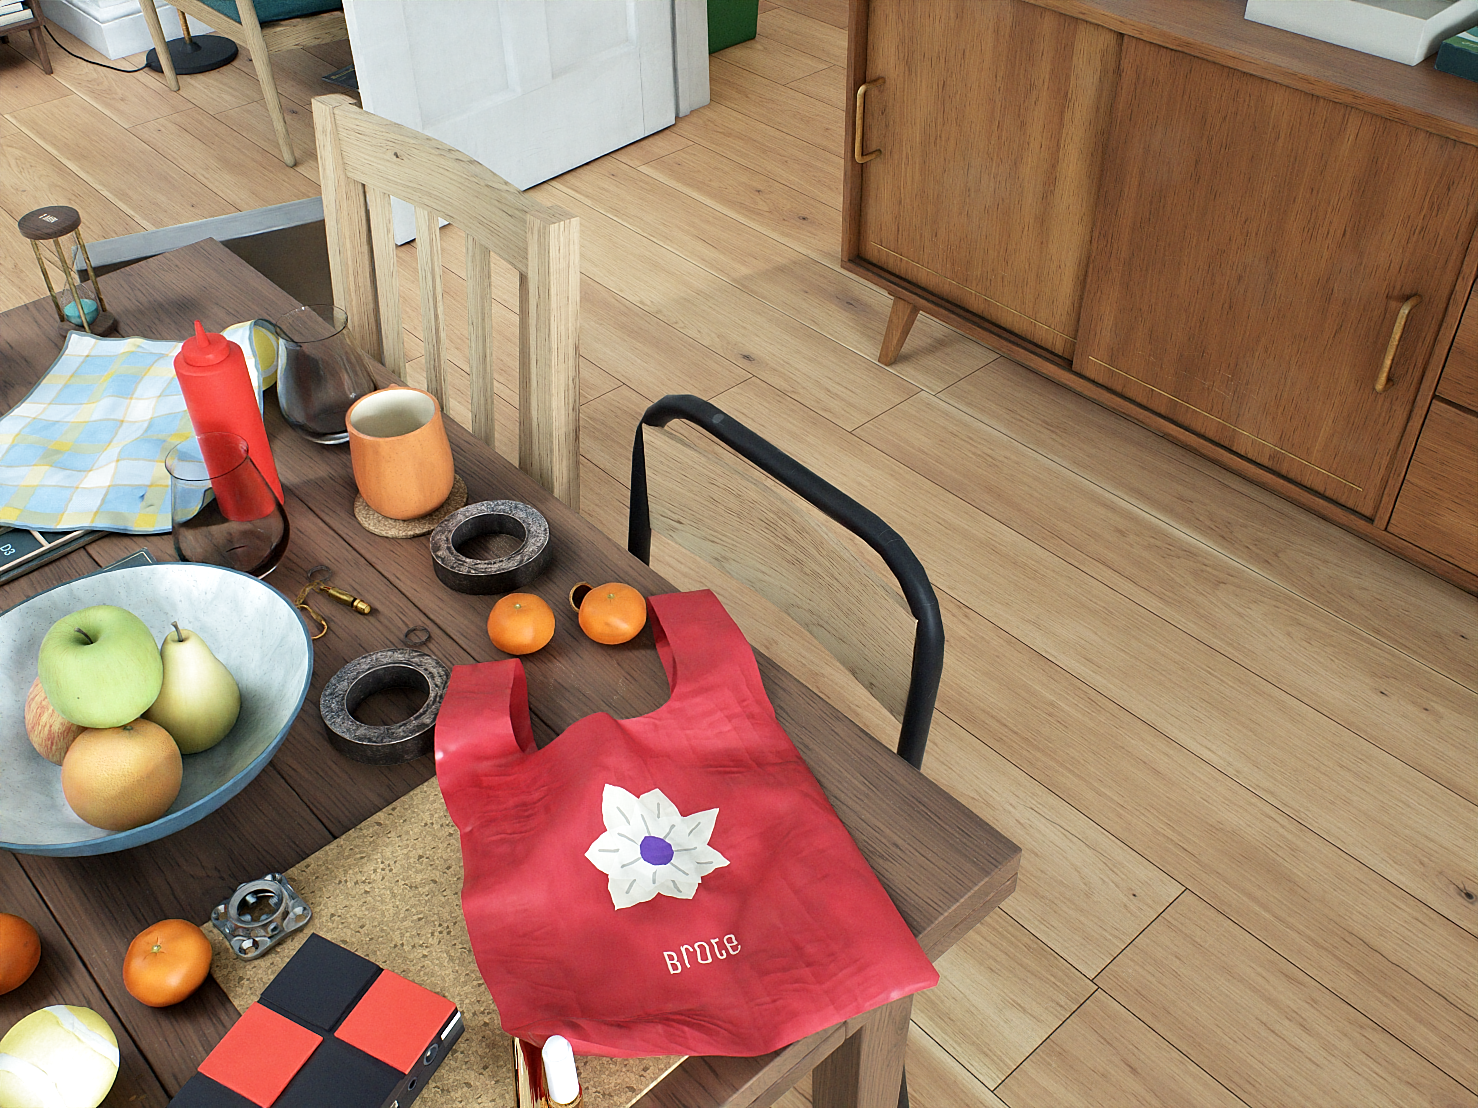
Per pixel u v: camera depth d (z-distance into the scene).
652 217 3.247
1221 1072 1.640
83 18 4.035
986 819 1.923
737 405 2.674
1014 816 1.927
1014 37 2.177
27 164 3.514
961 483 2.482
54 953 0.925
